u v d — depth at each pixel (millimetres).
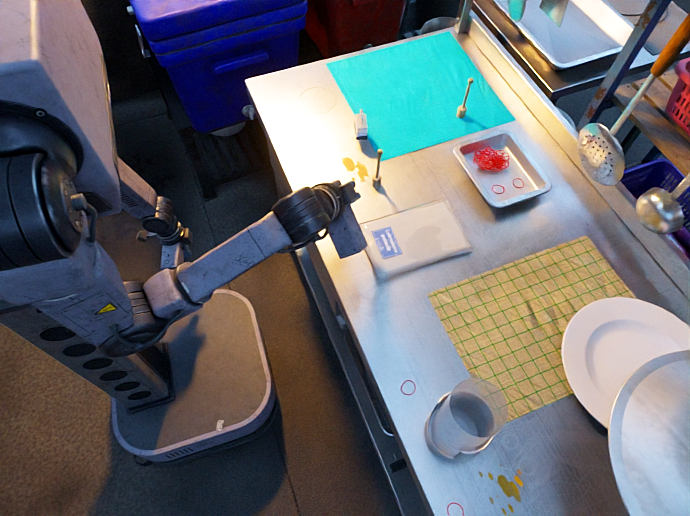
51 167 450
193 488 1511
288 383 1678
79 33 611
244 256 734
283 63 1550
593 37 1375
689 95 1011
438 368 892
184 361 1446
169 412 1372
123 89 2238
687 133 1054
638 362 895
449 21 2202
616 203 1063
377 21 1733
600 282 987
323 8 1644
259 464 1547
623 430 646
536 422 847
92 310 613
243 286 1863
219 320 1514
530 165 1108
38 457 1551
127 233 1977
